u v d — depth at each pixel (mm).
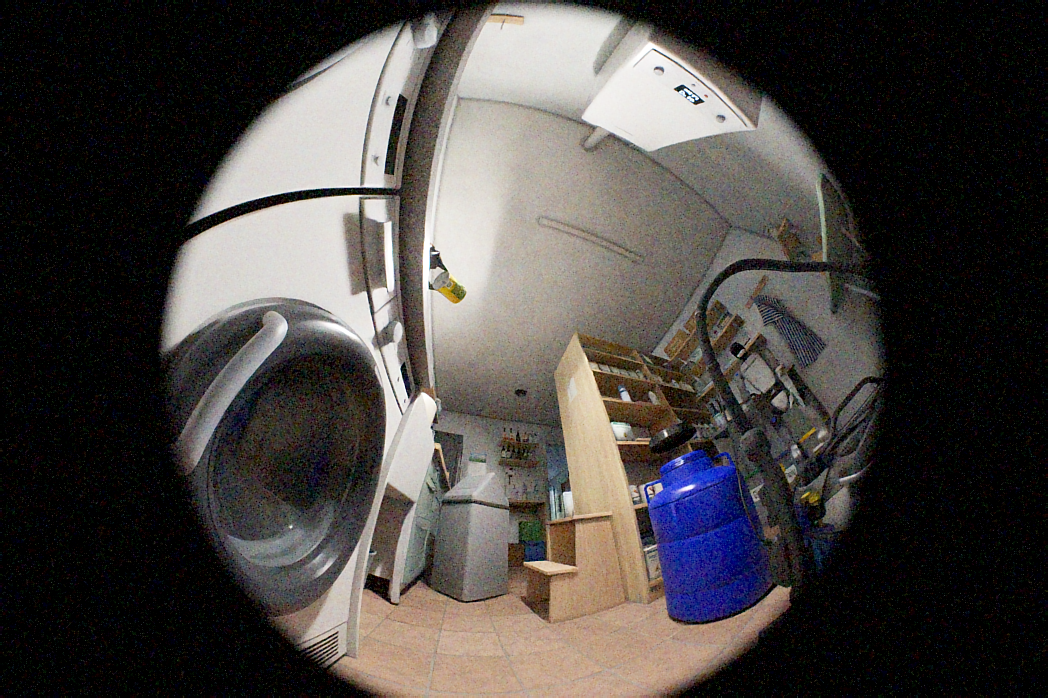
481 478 1253
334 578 119
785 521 93
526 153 1145
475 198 1411
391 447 483
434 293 2043
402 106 123
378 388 319
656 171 1128
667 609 267
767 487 158
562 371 2052
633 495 819
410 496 669
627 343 2544
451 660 147
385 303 350
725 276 401
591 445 1241
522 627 374
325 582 98
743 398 887
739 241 1225
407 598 477
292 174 62
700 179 915
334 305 211
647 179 1201
